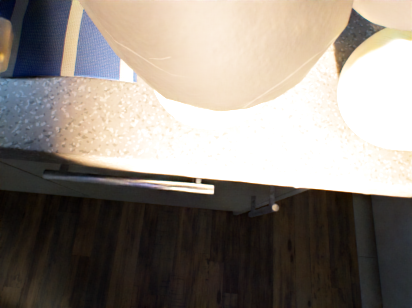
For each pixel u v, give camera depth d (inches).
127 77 8.83
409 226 36.51
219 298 39.23
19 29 9.16
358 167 8.41
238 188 19.84
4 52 5.47
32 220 40.99
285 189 18.64
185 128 8.47
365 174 8.36
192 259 40.61
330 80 9.32
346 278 41.05
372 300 40.32
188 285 39.51
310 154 8.45
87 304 38.05
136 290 38.93
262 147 8.43
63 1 9.59
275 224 42.88
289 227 42.86
